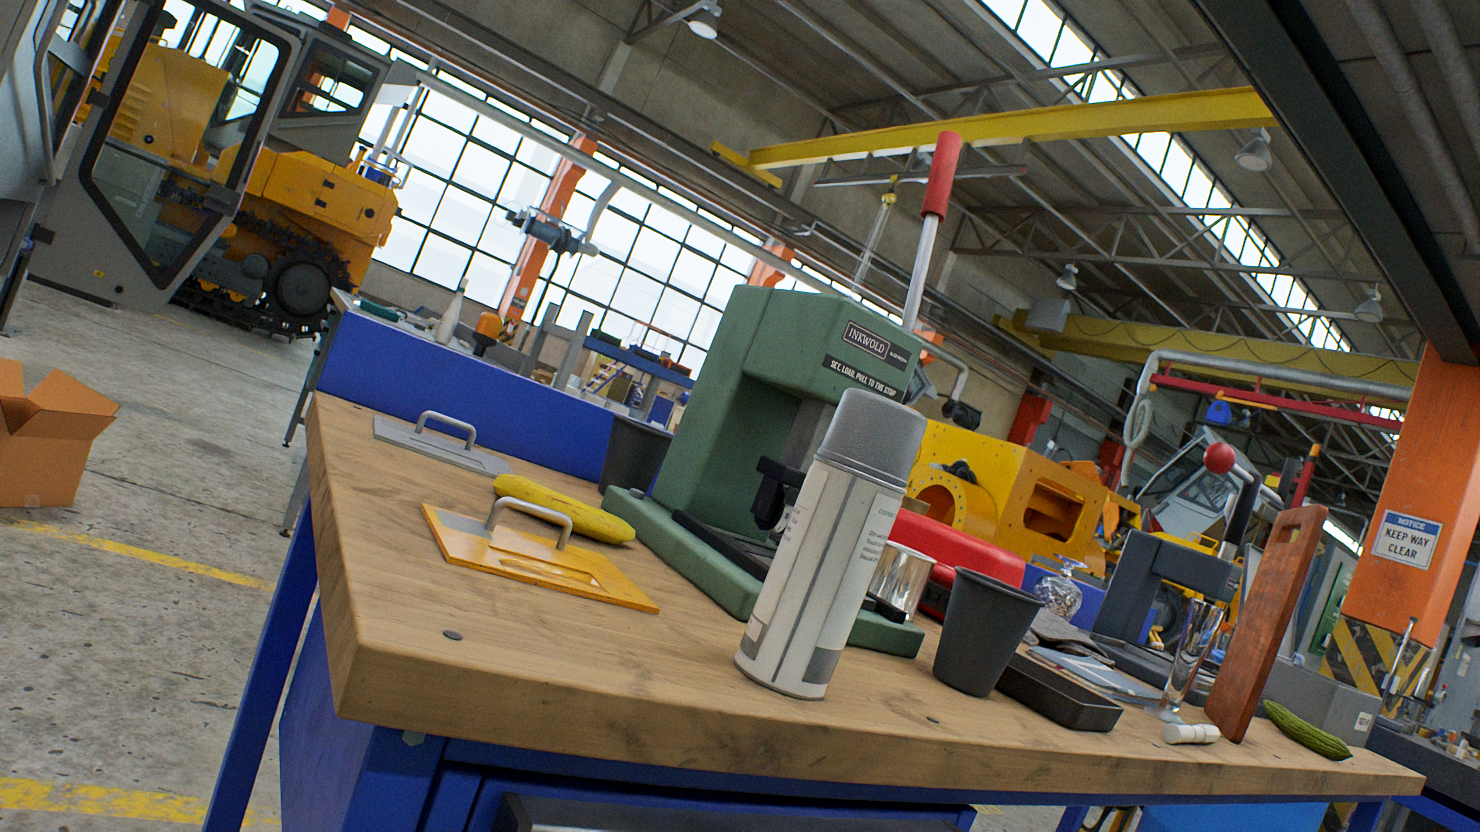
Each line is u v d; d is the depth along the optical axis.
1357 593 3.840
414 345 0.963
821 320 0.802
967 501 5.886
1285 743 1.145
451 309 3.047
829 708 0.527
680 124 20.632
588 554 0.669
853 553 0.523
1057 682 0.838
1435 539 3.620
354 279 8.689
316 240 8.400
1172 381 15.143
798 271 21.630
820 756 0.497
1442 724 3.948
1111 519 14.490
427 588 0.444
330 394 0.921
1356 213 2.919
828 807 0.562
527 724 0.390
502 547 0.578
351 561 0.431
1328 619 6.869
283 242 7.816
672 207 19.471
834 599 0.523
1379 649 3.670
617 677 0.434
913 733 0.541
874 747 0.521
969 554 1.085
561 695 0.397
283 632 0.886
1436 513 3.655
